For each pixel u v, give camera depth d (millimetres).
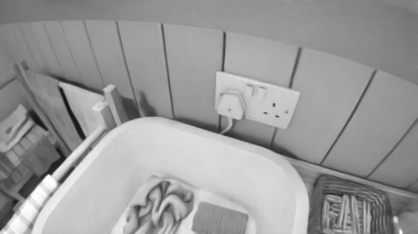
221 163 338
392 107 255
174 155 375
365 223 280
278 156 296
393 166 317
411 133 260
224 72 349
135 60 423
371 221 318
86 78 556
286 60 293
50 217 210
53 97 509
